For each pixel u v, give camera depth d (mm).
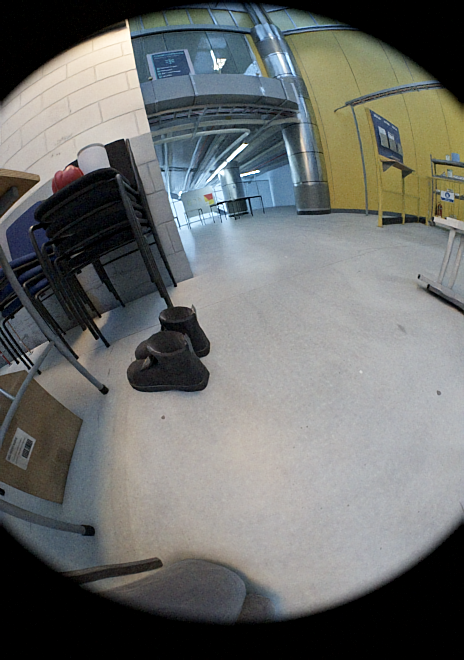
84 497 197
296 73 1323
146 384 485
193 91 1196
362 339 481
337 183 3150
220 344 629
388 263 868
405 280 673
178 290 1150
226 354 582
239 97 1444
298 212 3786
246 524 177
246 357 552
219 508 212
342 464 230
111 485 245
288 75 1392
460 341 287
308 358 488
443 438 145
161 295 667
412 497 96
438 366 284
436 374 272
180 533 163
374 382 353
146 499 227
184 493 244
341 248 1227
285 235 1908
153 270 615
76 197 385
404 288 623
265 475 260
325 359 467
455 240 1103
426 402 237
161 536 153
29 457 160
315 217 3074
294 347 538
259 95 1404
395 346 410
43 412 277
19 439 160
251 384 465
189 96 1242
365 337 483
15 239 534
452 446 114
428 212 1753
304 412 359
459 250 334
